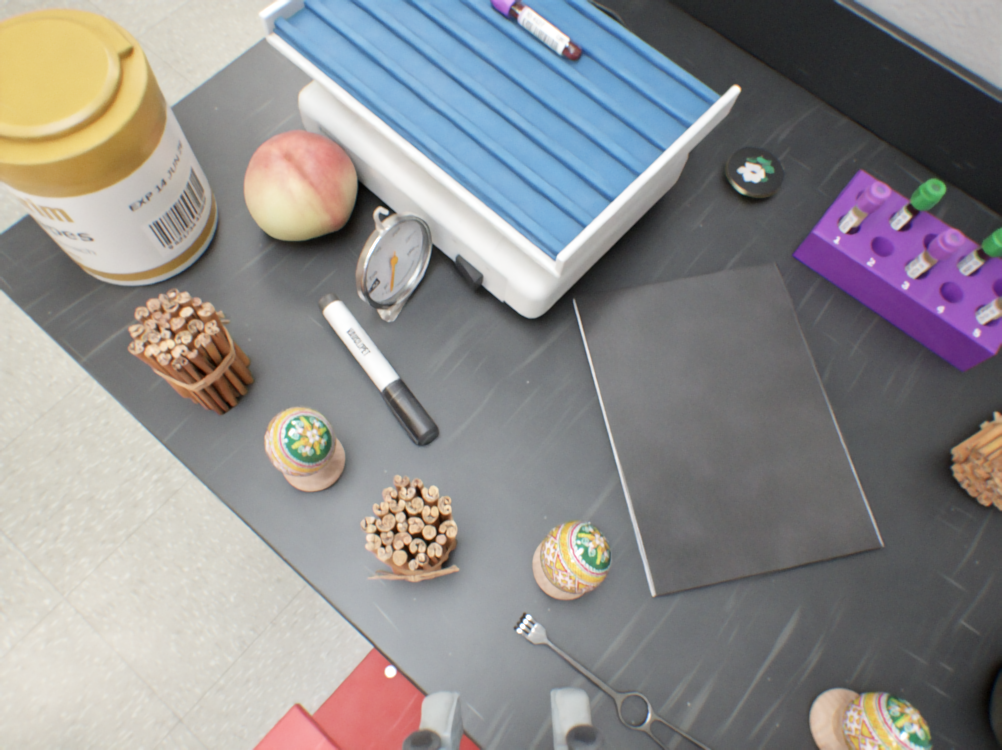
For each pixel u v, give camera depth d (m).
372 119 0.512
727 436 0.547
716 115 0.512
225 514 1.404
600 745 0.241
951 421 0.572
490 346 0.573
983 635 0.514
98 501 1.400
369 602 0.500
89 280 0.575
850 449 0.559
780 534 0.522
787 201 0.639
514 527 0.523
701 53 0.695
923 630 0.513
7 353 1.497
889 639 0.510
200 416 0.540
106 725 1.264
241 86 0.651
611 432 0.543
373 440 0.541
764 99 0.679
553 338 0.579
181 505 1.406
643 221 0.623
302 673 1.311
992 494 0.525
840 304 0.604
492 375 0.565
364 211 0.612
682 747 0.478
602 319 0.576
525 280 0.531
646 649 0.498
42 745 1.248
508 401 0.558
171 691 1.289
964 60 0.586
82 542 1.371
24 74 0.441
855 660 0.503
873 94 0.643
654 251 0.613
